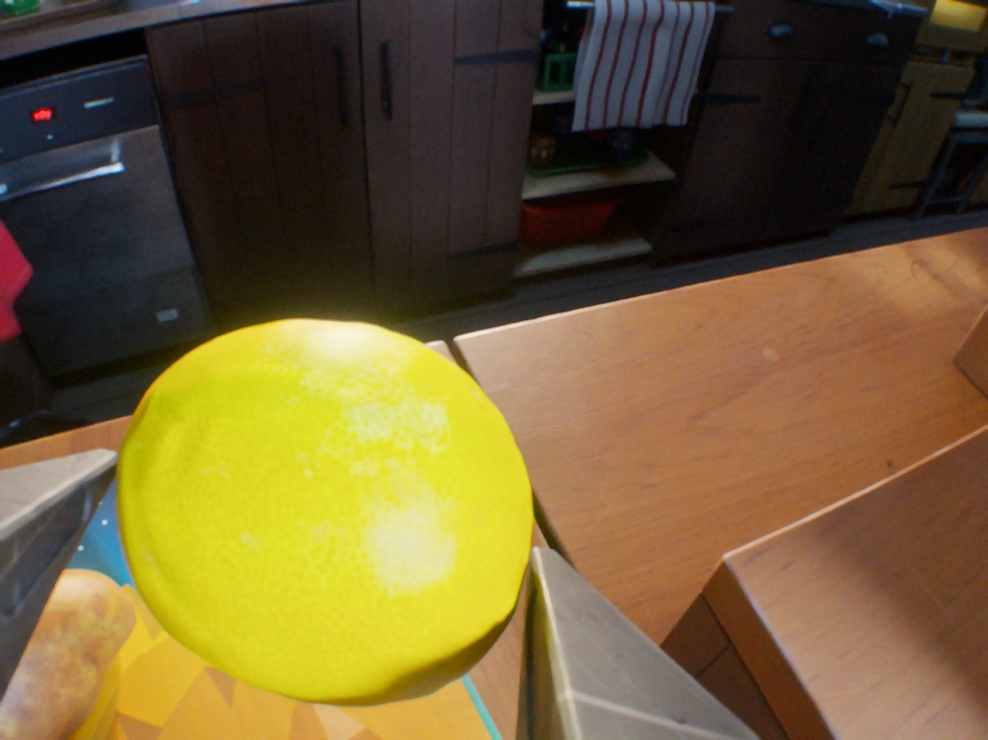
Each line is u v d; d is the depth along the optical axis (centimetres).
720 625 18.5
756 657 16.9
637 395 35.2
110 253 128.2
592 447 32.6
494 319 180.9
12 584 7.4
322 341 8.8
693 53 139.0
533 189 164.9
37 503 7.9
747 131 171.9
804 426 34.5
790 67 160.0
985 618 16.3
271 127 122.8
